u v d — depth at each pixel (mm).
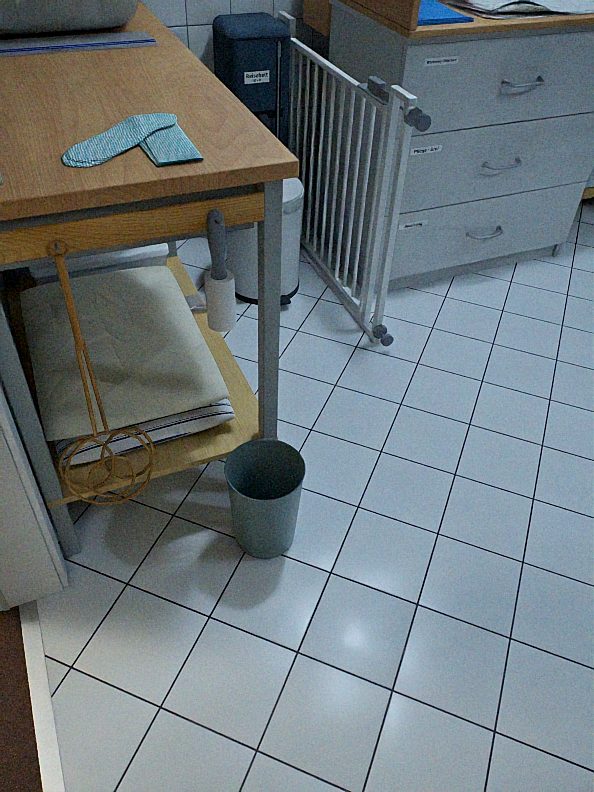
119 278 1709
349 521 1593
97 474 1411
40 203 941
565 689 1313
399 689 1299
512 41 1857
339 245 2194
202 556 1504
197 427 1471
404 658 1346
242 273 2182
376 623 1400
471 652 1361
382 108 1726
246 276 2181
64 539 1443
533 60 1925
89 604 1404
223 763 1187
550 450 1797
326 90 2222
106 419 1358
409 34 1683
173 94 1262
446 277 2415
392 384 1970
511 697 1297
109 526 1553
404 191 2044
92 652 1328
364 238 2230
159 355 1476
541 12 1876
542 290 2386
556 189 2305
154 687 1282
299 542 1543
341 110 1951
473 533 1583
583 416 1902
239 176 1039
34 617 1376
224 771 1178
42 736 1206
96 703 1255
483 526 1599
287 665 1325
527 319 2248
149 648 1339
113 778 1162
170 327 1556
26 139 1078
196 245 2516
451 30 1721
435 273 2378
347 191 2261
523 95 1991
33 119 1141
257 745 1212
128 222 1018
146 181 985
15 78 1291
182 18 2114
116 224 1012
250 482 1525
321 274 2372
